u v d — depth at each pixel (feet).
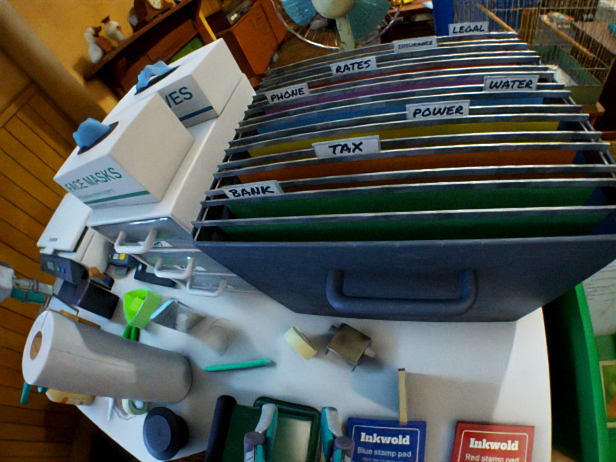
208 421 1.262
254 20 7.863
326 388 1.175
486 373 0.928
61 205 2.819
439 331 1.120
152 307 1.820
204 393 1.367
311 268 0.760
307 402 1.166
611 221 0.422
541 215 0.439
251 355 1.409
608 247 0.364
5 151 2.958
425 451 0.853
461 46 0.826
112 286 2.004
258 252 0.729
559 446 0.789
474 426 0.800
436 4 4.201
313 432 0.982
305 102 0.996
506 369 0.896
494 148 0.557
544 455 0.628
